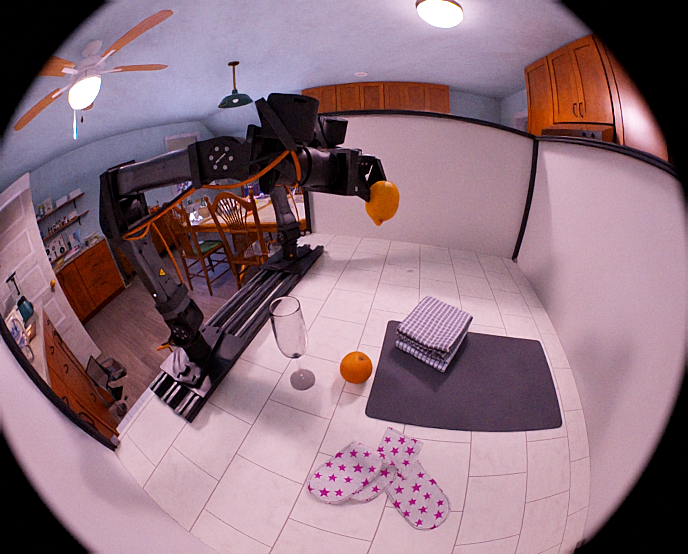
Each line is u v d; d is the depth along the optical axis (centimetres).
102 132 144.8
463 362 47.1
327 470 30.3
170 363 45.8
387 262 89.9
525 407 33.0
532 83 83.6
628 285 17.9
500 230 85.1
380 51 141.0
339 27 96.4
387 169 90.1
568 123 61.4
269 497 25.7
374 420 38.6
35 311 57.3
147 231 31.2
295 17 77.0
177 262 305.8
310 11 70.9
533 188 66.6
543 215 61.0
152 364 143.9
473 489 22.8
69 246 161.2
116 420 92.8
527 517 12.4
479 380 42.1
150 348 158.6
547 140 46.1
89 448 15.1
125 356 146.7
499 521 14.9
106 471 14.1
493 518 16.1
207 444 33.1
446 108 236.4
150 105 158.5
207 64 120.8
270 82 224.3
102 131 141.9
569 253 44.9
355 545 18.1
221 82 180.1
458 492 23.2
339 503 25.2
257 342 57.5
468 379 43.0
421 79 212.6
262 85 230.9
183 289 40.3
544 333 49.5
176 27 45.9
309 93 284.2
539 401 32.8
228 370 49.0
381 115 77.0
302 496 26.3
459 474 26.2
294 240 84.6
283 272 81.9
